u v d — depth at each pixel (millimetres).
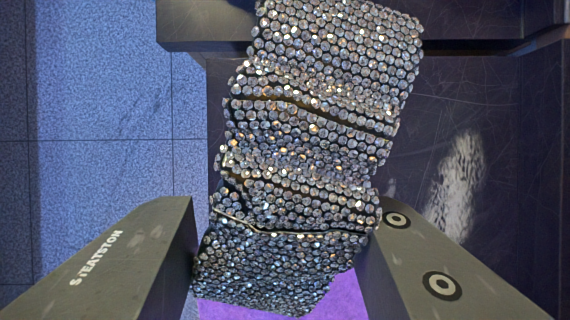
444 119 370
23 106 1264
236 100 74
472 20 367
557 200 316
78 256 75
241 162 81
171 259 80
